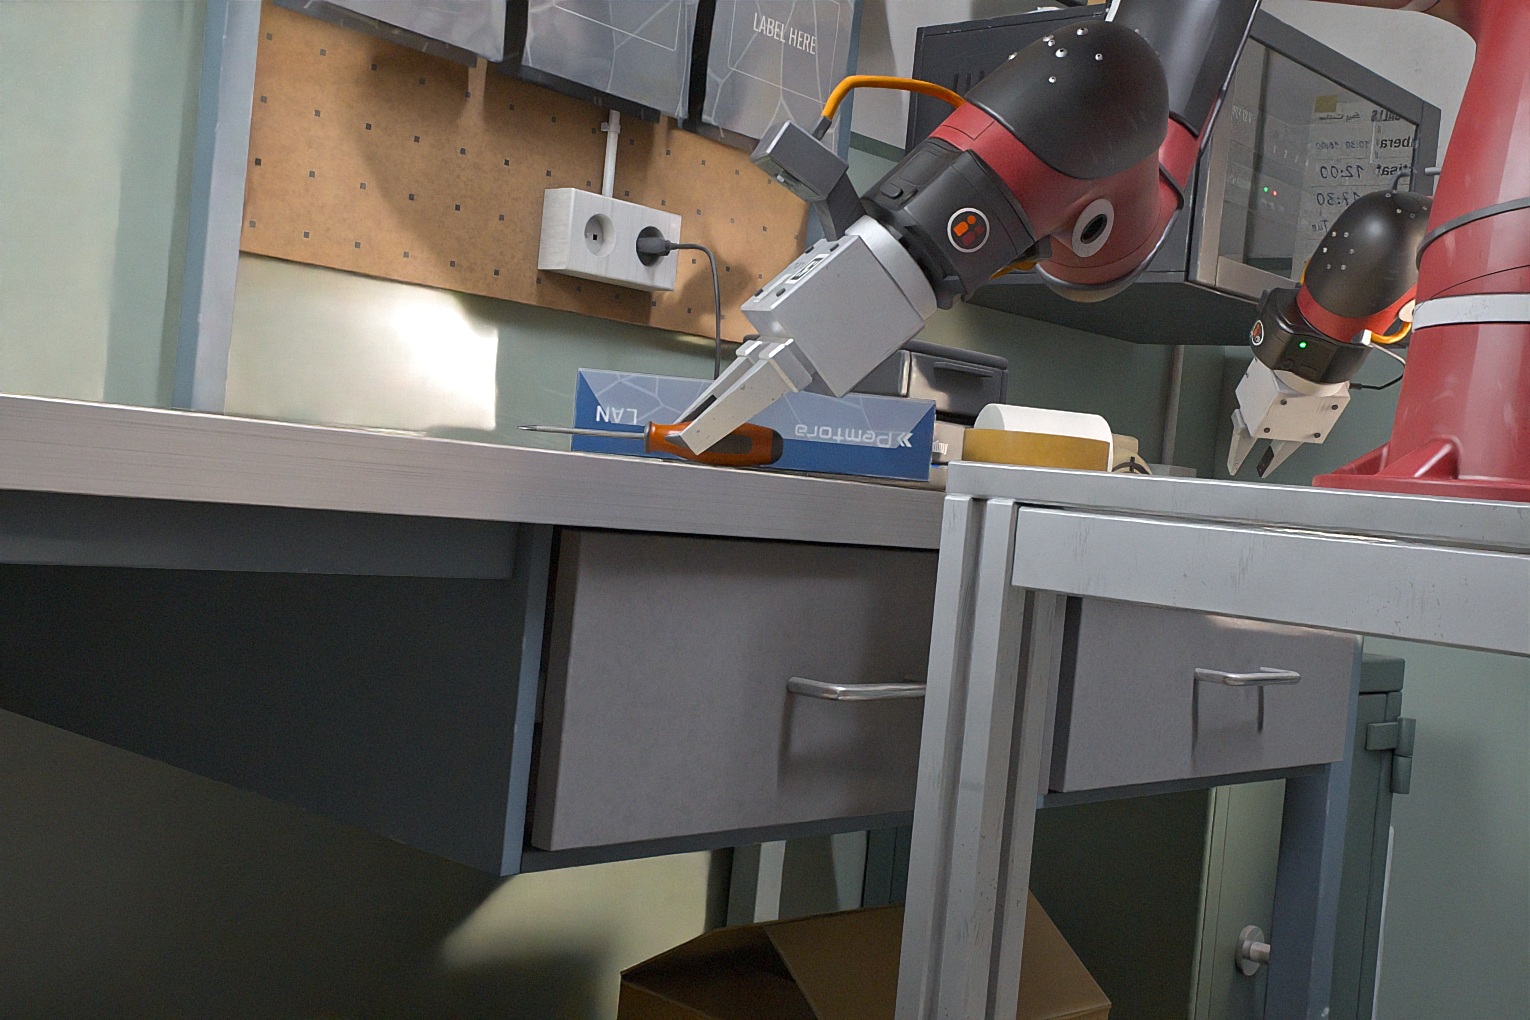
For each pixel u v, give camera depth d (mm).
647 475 837
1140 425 2515
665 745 883
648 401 1172
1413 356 819
